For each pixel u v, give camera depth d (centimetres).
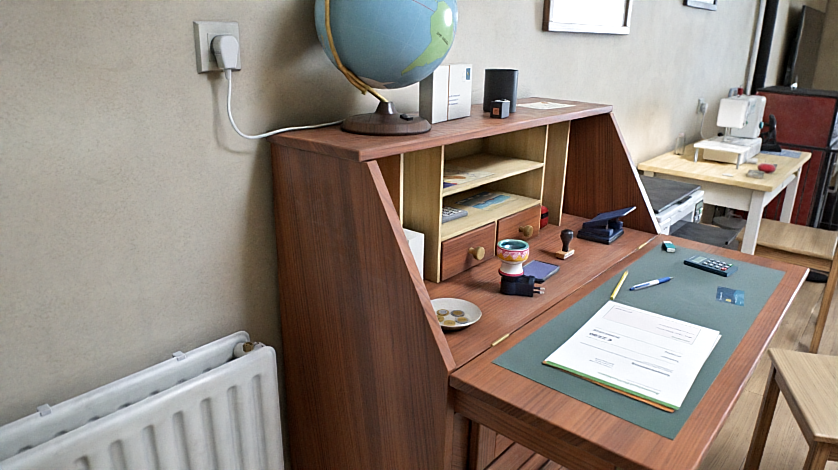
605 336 103.8
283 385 127.8
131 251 95.1
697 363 95.5
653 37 243.9
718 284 127.8
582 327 106.8
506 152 156.2
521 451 116.3
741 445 190.9
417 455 102.0
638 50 234.7
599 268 135.4
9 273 81.8
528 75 175.4
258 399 106.0
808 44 486.7
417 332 94.7
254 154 109.0
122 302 95.8
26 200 81.5
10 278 82.1
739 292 123.8
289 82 111.3
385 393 103.8
